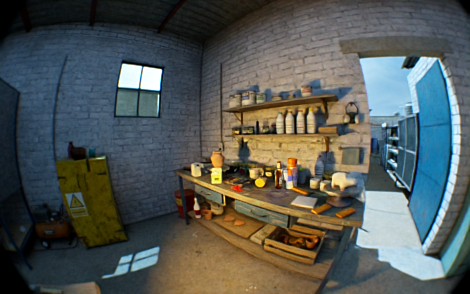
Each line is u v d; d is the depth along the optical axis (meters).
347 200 0.689
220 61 2.093
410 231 0.786
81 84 1.033
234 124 1.958
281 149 1.535
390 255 0.649
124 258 0.853
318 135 1.095
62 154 0.898
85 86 1.083
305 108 1.331
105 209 1.019
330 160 1.203
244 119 1.842
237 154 1.955
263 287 0.760
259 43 1.602
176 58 2.050
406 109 5.189
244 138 1.858
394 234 0.905
